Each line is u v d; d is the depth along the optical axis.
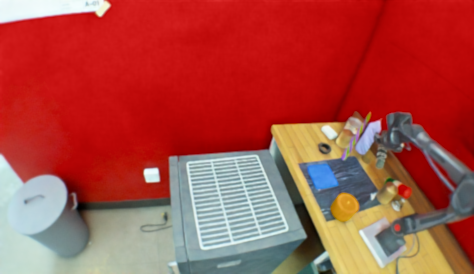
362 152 1.097
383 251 0.685
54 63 0.735
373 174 1.006
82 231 1.189
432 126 0.798
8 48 0.609
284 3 0.867
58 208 0.938
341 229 0.756
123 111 1.006
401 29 0.894
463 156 0.661
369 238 0.723
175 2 0.754
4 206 1.203
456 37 0.641
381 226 0.768
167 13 0.774
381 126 1.088
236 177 0.959
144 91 0.973
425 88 0.817
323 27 0.989
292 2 0.872
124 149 1.165
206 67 0.985
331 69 1.178
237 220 0.811
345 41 1.072
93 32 0.722
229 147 1.384
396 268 0.637
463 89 0.647
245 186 0.937
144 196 1.500
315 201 0.838
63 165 1.102
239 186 0.932
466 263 0.585
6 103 0.743
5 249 0.993
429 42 0.764
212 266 0.761
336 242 0.713
